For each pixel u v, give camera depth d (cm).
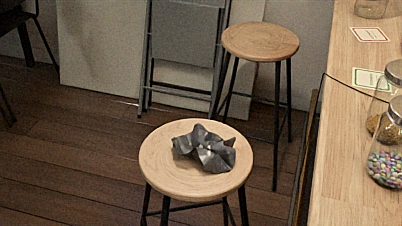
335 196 76.6
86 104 255.0
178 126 133.7
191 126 134.0
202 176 117.0
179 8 219.8
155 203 196.1
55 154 220.1
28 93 262.3
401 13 141.2
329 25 222.2
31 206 192.7
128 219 188.5
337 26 132.0
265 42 180.0
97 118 244.7
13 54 295.2
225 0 216.1
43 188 201.5
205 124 134.9
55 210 191.3
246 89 239.0
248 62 232.9
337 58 116.2
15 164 213.6
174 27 225.2
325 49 230.4
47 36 278.6
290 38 183.2
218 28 225.0
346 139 89.2
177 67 245.0
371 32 128.9
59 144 226.3
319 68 237.9
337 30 129.8
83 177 207.8
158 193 201.0
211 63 228.7
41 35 257.1
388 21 136.0
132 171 211.9
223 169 117.7
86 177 207.9
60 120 242.3
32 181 204.8
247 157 123.3
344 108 98.0
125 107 253.7
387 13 140.9
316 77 241.6
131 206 194.3
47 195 198.1
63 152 221.4
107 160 217.6
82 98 259.8
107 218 188.6
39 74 279.7
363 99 101.0
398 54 118.9
